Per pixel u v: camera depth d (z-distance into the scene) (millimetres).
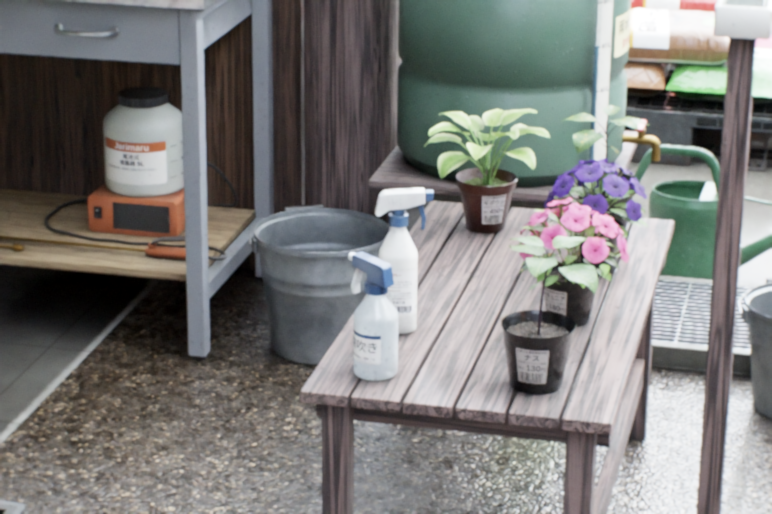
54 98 4970
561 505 3797
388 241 3344
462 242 3832
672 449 4035
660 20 6012
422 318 3457
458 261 3731
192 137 4267
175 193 4682
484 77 4264
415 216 4444
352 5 4589
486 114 3903
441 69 4309
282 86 4817
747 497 3835
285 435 4083
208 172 4939
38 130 5010
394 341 3188
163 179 4644
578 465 3109
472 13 4227
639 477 3913
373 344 3172
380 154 4725
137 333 4599
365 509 3775
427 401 3125
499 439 4073
